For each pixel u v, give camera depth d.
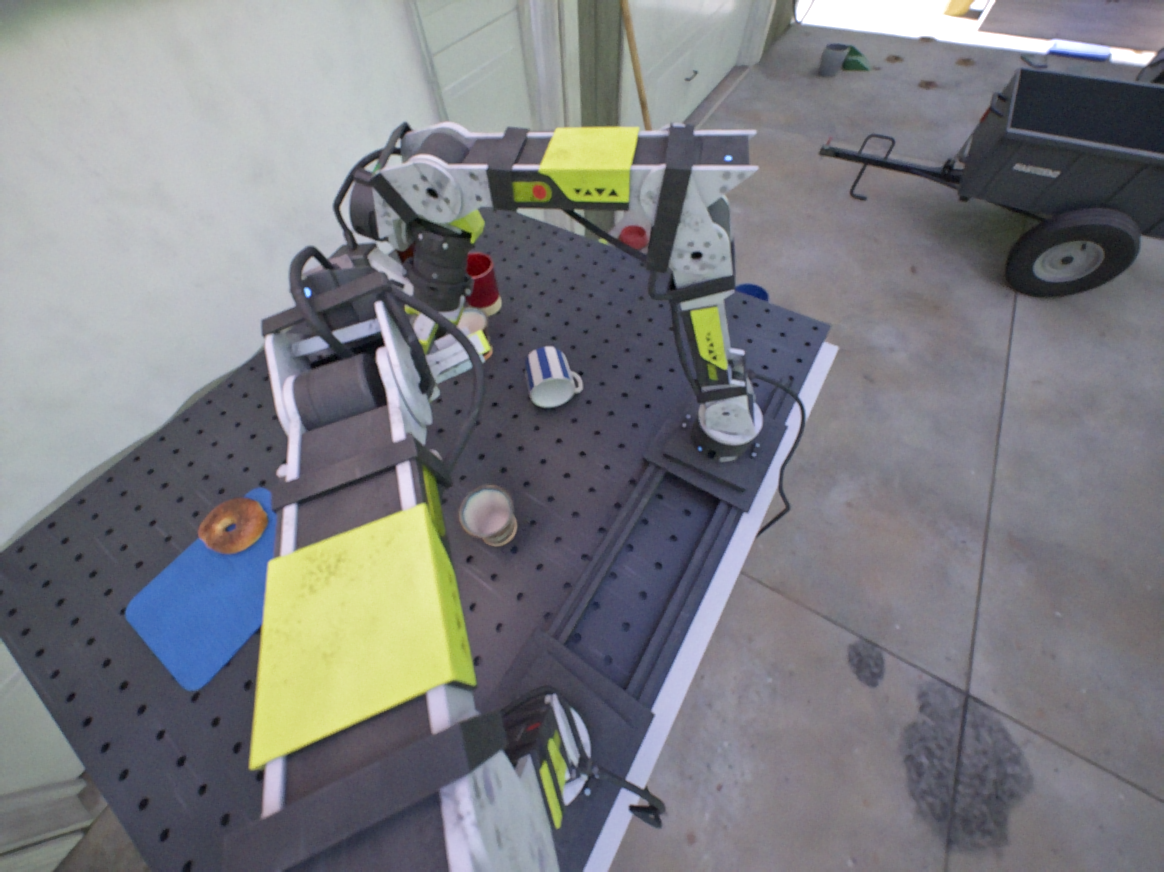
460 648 0.159
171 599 0.644
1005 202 1.966
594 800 0.473
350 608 0.160
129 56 0.590
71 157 0.587
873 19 3.957
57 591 0.664
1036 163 1.819
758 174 2.731
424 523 0.180
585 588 0.601
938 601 1.391
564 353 0.864
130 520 0.720
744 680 1.305
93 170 0.610
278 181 0.813
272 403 0.836
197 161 0.696
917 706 1.250
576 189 0.340
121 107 0.602
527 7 1.420
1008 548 1.466
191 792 0.525
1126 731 1.196
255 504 0.694
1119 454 1.622
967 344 1.933
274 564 0.175
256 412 0.826
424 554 0.171
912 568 1.448
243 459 0.772
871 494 1.591
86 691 0.589
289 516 0.190
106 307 0.688
